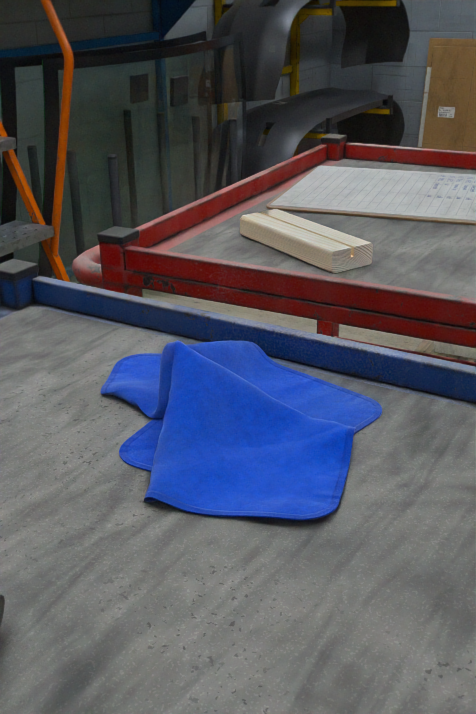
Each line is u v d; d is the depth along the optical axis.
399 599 0.374
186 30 4.018
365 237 0.867
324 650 0.347
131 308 0.662
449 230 0.885
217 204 0.960
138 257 0.779
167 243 0.867
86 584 0.386
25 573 0.394
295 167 1.129
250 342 0.599
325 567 0.394
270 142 3.962
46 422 0.524
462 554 0.401
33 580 0.389
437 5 5.024
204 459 0.464
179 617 0.365
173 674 0.336
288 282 0.713
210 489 0.448
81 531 0.422
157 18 3.748
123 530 0.422
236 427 0.488
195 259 0.750
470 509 0.434
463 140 5.125
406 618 0.363
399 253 0.818
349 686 0.329
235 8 3.830
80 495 0.451
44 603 0.375
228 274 0.738
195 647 0.349
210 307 3.277
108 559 0.402
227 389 0.498
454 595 0.375
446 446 0.491
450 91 5.097
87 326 0.664
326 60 5.407
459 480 0.458
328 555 0.402
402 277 0.755
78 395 0.557
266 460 0.474
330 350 0.581
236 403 0.495
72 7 3.326
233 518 0.430
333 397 0.545
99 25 3.481
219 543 0.412
